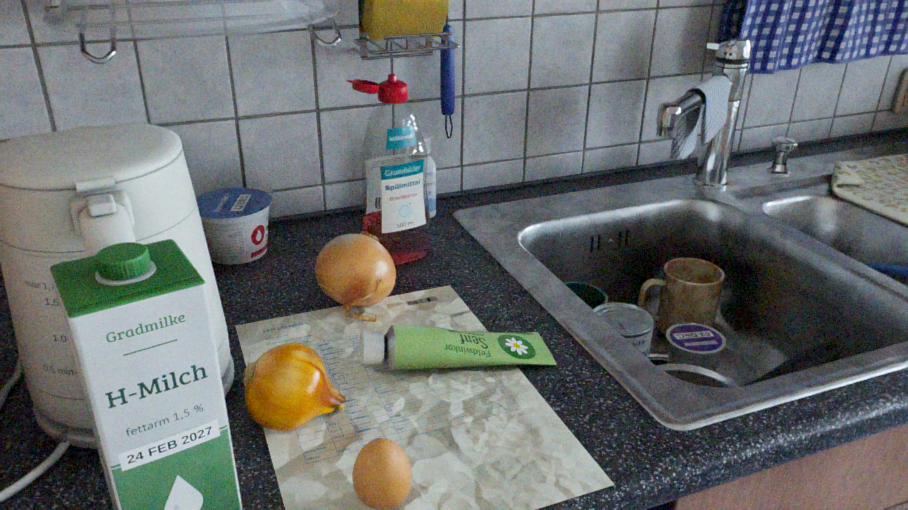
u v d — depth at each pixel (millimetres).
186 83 884
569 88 1084
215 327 630
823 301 927
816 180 1162
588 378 689
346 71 950
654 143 1187
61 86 836
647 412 646
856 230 1086
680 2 1093
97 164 528
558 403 656
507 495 557
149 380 421
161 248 452
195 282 415
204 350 433
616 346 735
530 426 628
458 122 1041
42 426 607
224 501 485
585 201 1066
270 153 958
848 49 1177
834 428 642
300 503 548
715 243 1088
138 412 425
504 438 614
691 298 1014
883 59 1297
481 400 658
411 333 679
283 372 583
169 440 443
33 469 578
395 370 684
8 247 536
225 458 472
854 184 1139
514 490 562
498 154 1087
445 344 682
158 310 407
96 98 854
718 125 1011
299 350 601
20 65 812
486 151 1077
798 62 1155
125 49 844
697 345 914
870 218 1063
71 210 501
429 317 782
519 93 1057
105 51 837
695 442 612
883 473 746
